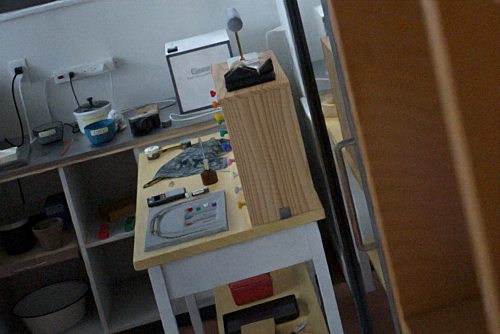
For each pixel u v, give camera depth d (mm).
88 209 4537
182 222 3251
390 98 652
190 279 3133
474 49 372
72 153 4142
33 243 4322
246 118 3084
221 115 3150
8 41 4531
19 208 4596
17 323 4515
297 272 4139
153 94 4693
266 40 4510
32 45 4554
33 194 4643
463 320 656
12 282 4634
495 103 377
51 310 4532
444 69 374
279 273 4163
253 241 3157
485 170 380
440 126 661
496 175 381
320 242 3192
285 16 4405
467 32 371
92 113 4343
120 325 4293
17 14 4502
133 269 4739
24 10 4507
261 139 3102
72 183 4285
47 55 4573
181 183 3652
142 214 3430
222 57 4355
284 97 3099
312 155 4853
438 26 369
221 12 4705
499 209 383
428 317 669
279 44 4780
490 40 373
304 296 3924
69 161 4114
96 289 4239
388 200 661
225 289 4122
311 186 3154
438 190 667
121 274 4731
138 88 4675
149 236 3194
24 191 4633
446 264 675
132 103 4679
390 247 666
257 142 3101
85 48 4603
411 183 663
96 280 4280
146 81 4678
